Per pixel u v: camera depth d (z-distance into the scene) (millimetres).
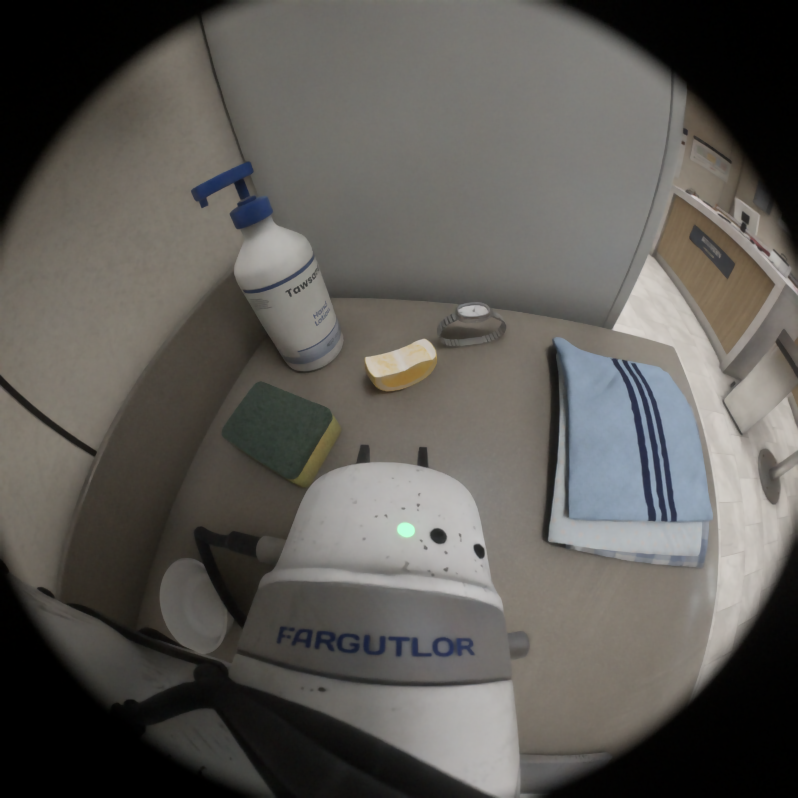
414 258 298
